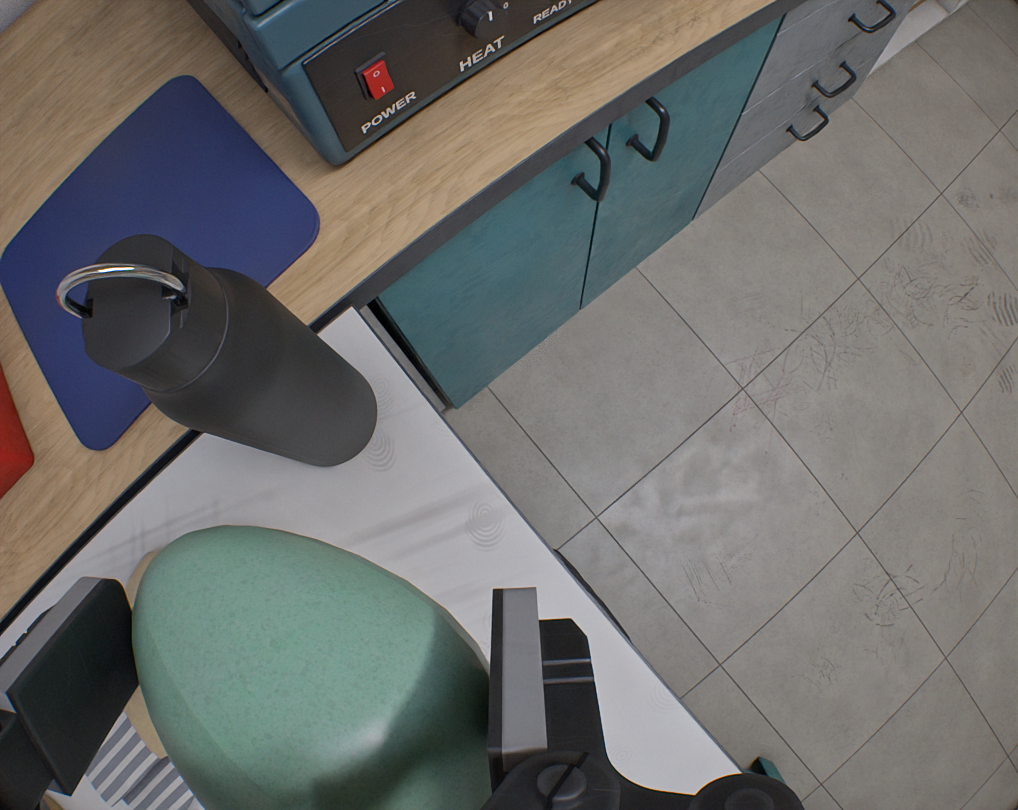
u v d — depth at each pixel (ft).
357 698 0.286
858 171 4.738
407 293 2.251
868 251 4.616
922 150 4.765
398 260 1.612
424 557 1.461
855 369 4.463
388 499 1.486
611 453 4.432
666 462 4.407
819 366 4.477
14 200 1.694
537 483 4.417
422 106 1.592
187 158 1.655
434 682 0.311
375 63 1.307
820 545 4.261
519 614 0.310
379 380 1.534
